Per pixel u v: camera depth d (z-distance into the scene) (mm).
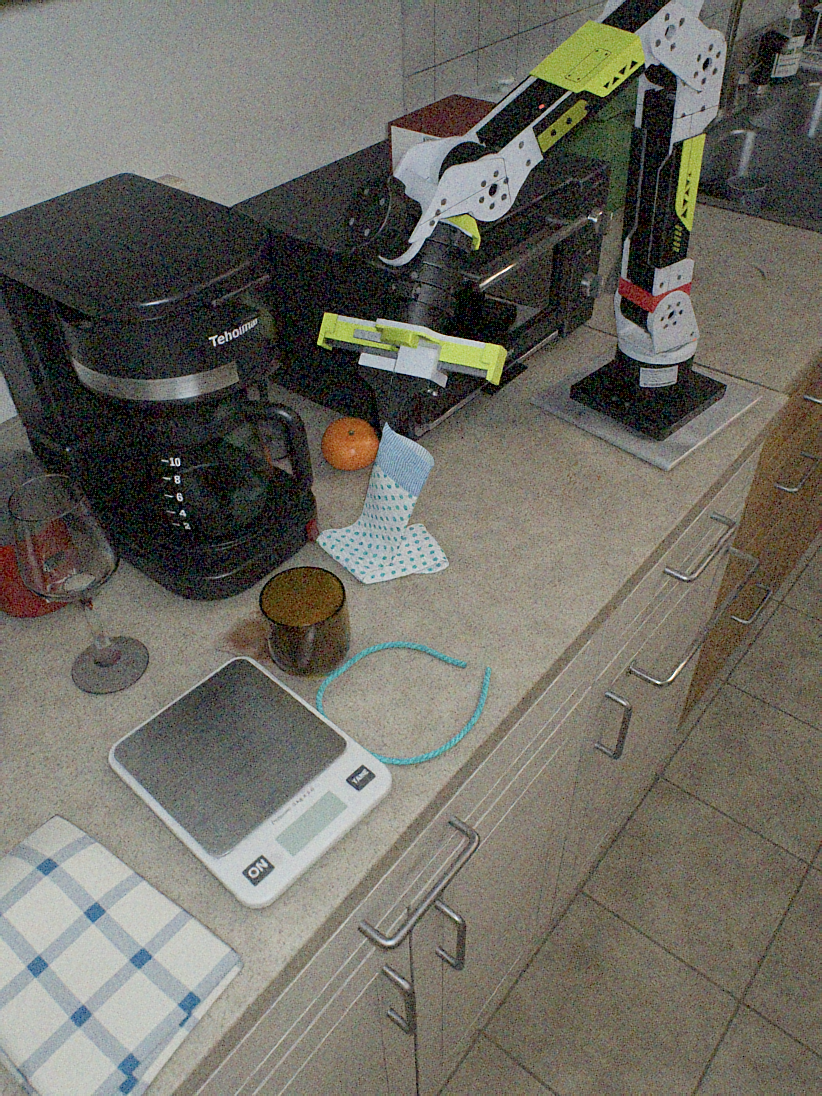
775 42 1964
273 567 917
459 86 1364
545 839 1184
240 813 704
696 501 1004
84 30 894
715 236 1509
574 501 1005
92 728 789
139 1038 595
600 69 781
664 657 1293
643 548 946
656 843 1682
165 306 683
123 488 958
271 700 785
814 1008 1464
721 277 1399
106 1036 596
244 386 780
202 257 728
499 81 1302
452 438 1099
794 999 1475
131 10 923
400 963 904
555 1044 1431
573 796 1216
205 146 1061
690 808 1734
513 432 1105
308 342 1073
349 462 1028
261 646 855
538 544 954
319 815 704
